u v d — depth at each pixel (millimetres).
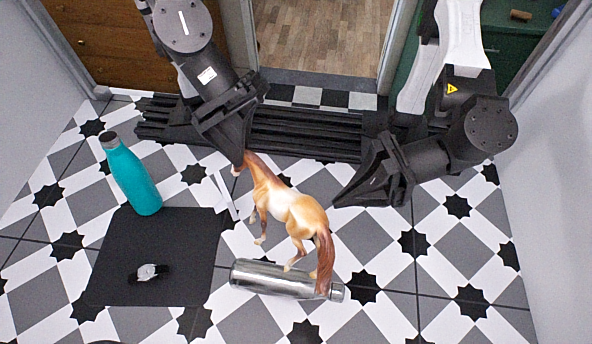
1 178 826
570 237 639
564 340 624
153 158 948
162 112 1000
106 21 1630
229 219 844
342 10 2947
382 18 2885
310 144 934
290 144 941
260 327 704
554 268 672
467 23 483
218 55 406
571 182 653
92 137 988
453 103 429
